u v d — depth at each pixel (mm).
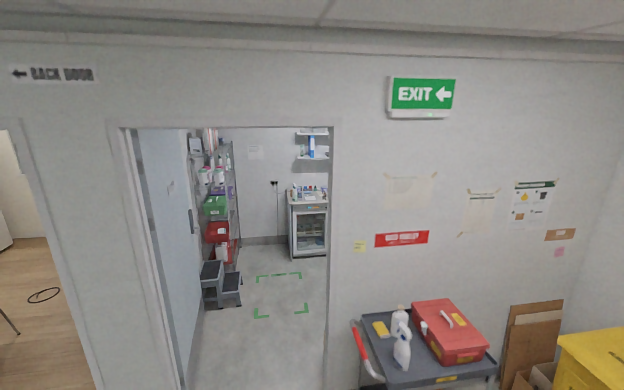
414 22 1209
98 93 1248
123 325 1627
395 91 1413
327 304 1871
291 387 2260
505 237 1894
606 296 1952
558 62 1563
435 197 1705
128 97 1272
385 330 1675
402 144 1562
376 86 1439
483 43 1461
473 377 1439
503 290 2047
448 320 1572
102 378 1714
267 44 1276
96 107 1263
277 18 1159
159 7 1037
